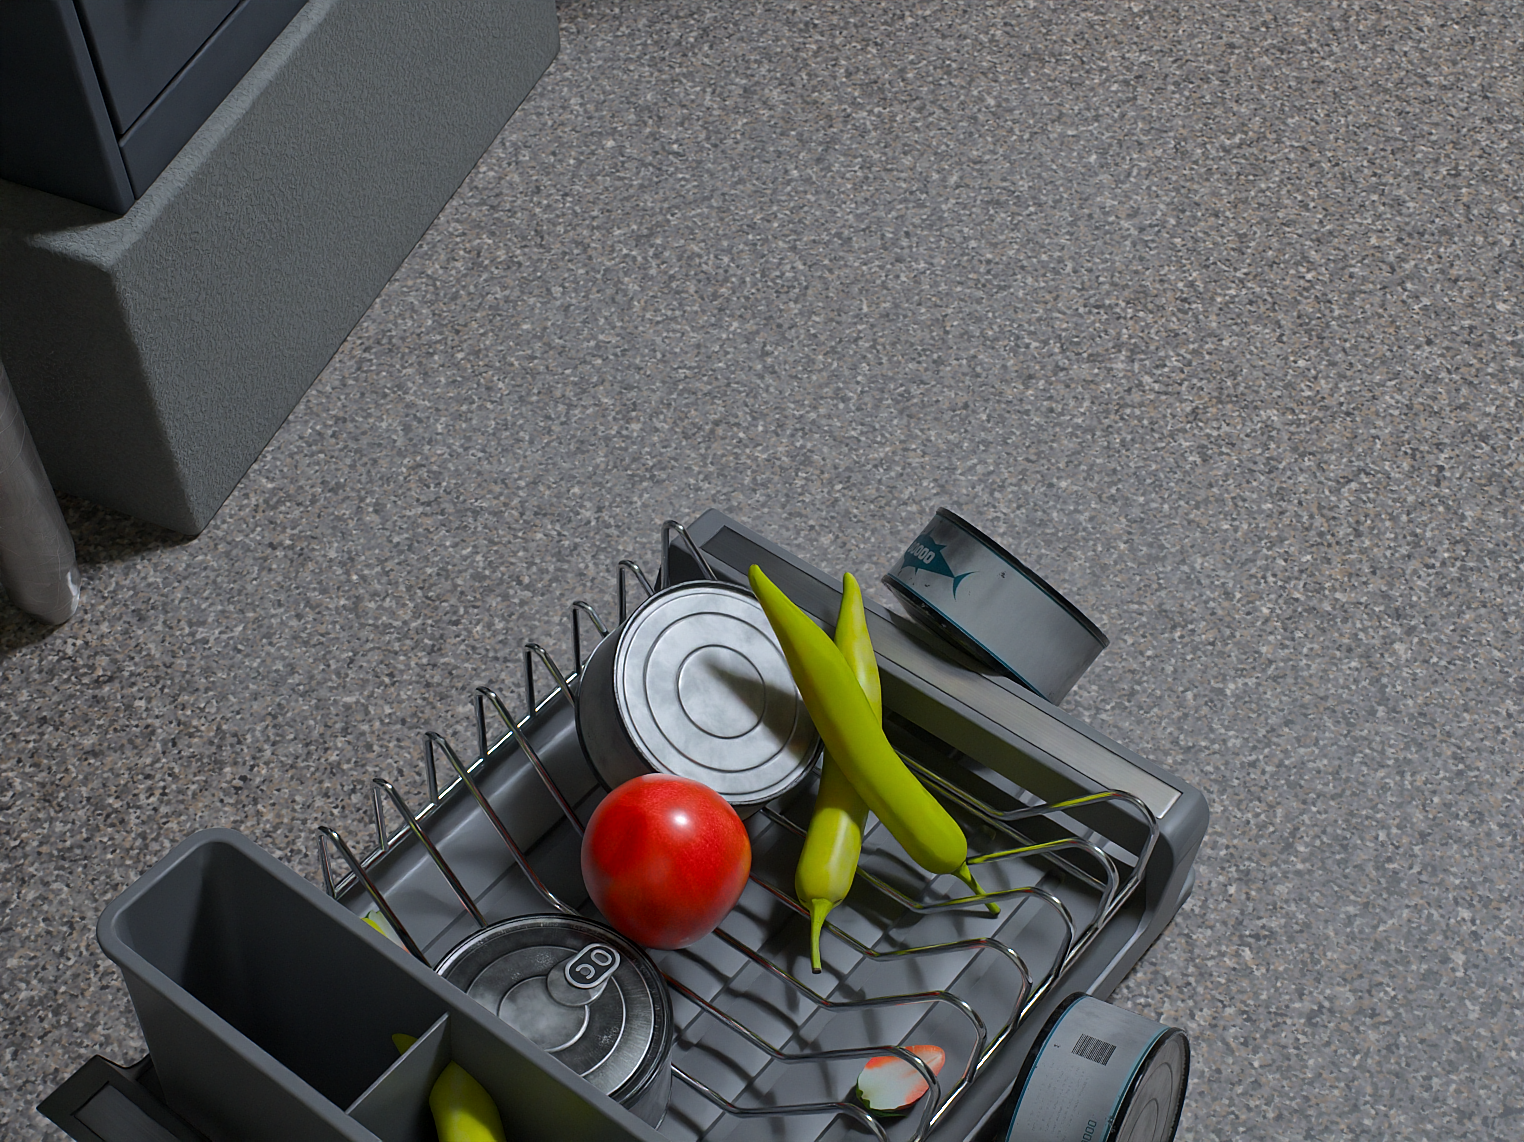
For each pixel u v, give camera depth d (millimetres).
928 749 1160
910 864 1118
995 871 1116
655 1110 996
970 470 1310
